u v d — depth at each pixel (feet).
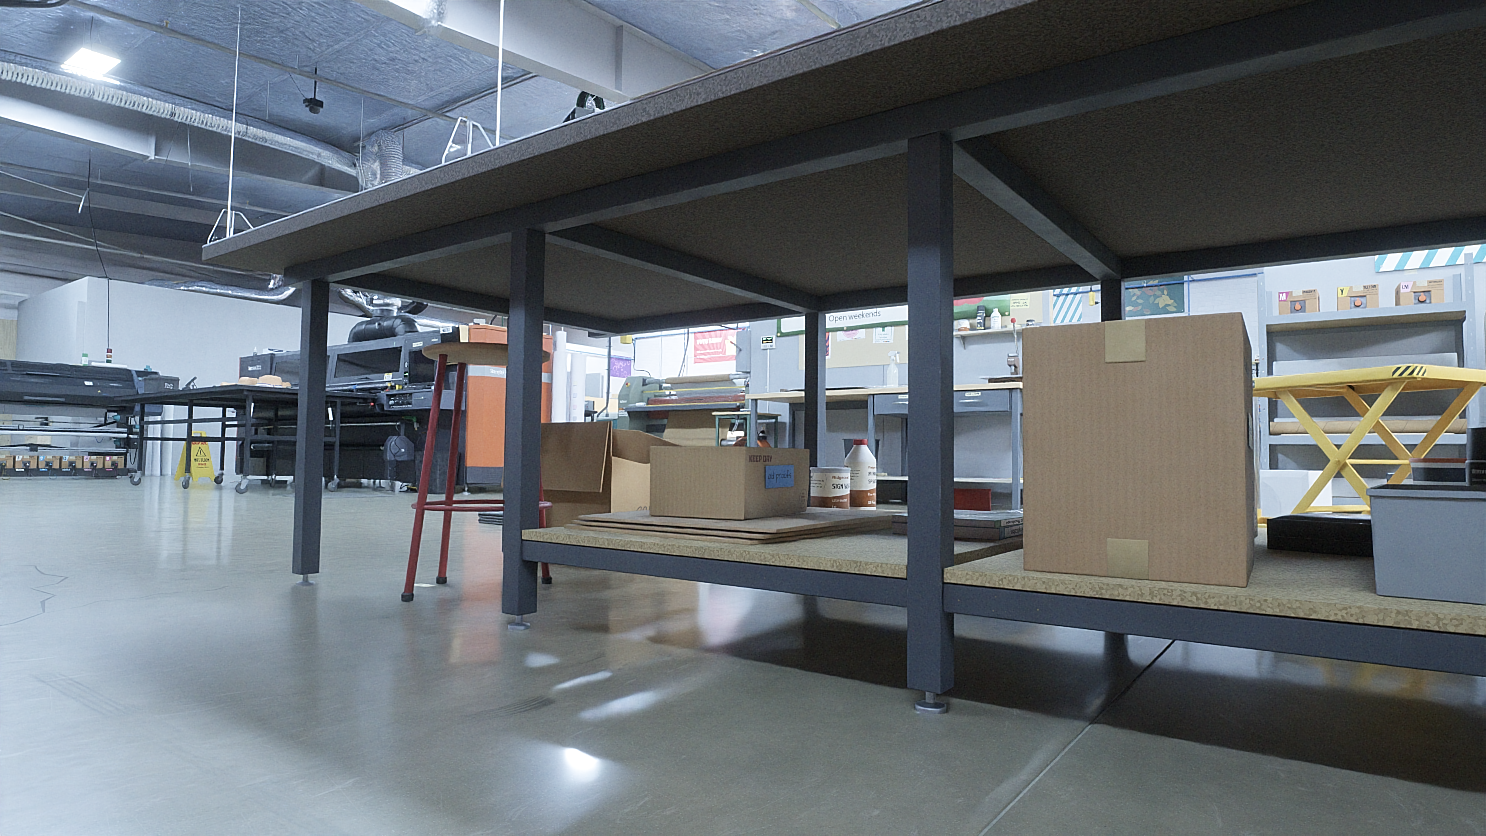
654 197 4.884
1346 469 8.333
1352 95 3.765
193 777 2.900
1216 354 3.323
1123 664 4.706
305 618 5.750
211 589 6.908
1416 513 2.981
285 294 45.548
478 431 24.873
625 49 24.901
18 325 44.226
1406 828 2.591
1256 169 4.738
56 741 3.232
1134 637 5.439
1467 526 2.890
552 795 2.798
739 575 4.416
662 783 2.915
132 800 2.697
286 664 4.486
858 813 2.684
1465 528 2.893
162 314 40.250
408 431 26.663
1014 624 5.842
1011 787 2.910
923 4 3.308
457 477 25.021
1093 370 3.576
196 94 28.813
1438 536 2.940
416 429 26.247
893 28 3.386
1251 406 4.084
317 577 7.669
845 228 6.074
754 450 5.346
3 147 33.466
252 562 8.655
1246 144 4.369
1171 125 4.139
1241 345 3.276
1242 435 3.259
